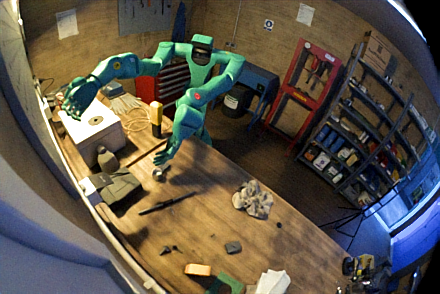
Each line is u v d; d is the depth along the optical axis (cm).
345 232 139.7
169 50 89.7
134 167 84.0
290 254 57.8
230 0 178.1
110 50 164.0
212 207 73.1
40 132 23.4
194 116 58.7
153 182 79.3
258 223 68.5
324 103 174.9
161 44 89.2
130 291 14.5
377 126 115.8
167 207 71.6
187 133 62.9
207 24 233.1
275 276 50.5
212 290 49.1
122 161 85.9
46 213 8.3
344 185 163.6
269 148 231.5
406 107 49.7
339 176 171.0
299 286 46.8
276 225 67.8
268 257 57.8
